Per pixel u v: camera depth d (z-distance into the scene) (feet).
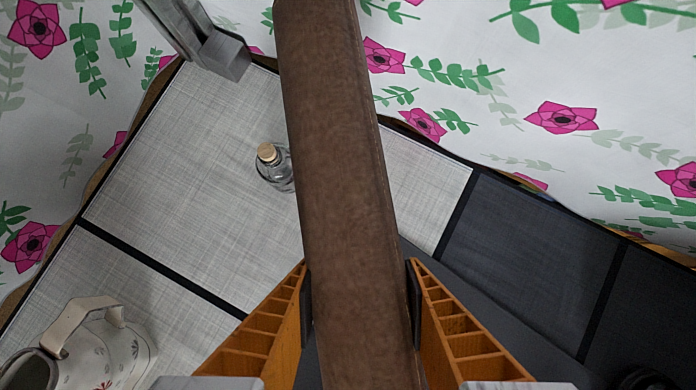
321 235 0.457
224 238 1.242
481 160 1.227
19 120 0.961
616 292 1.166
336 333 0.439
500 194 1.243
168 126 1.333
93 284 1.225
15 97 0.914
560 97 0.742
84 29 1.037
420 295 0.409
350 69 0.481
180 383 0.246
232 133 1.320
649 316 1.148
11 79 0.889
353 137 0.461
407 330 0.435
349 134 0.461
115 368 0.951
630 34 0.540
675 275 1.171
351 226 0.444
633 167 0.869
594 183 1.019
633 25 0.526
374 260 0.436
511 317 1.154
